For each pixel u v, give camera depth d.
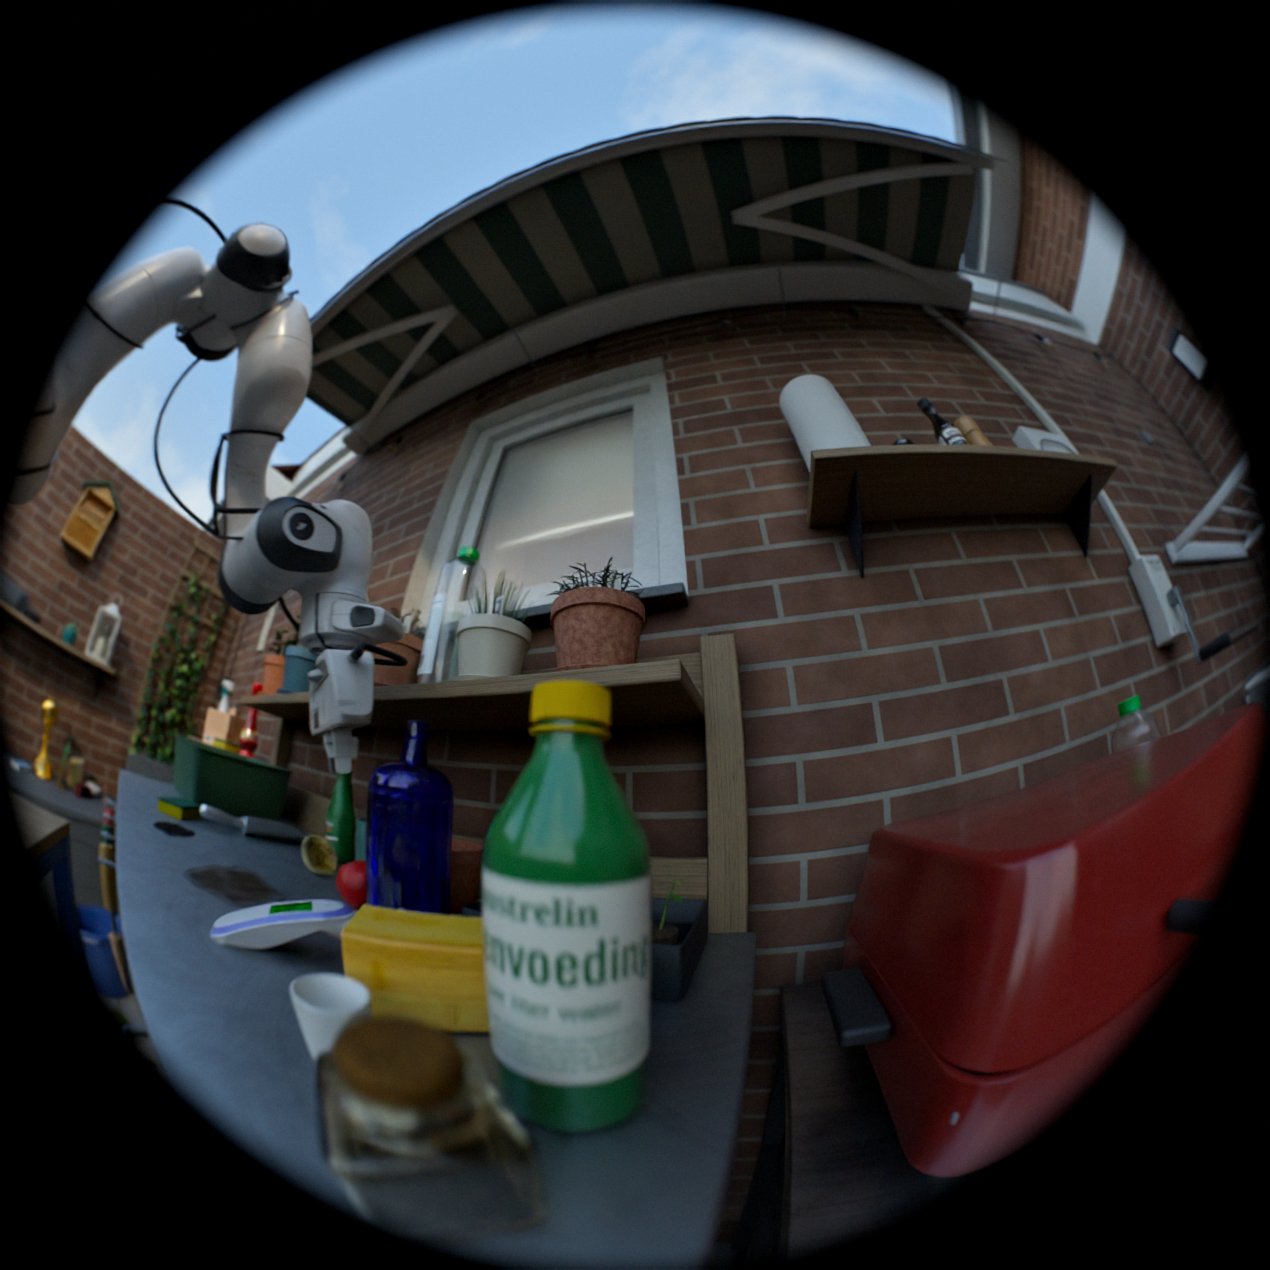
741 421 0.684
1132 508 0.302
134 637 0.715
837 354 0.703
